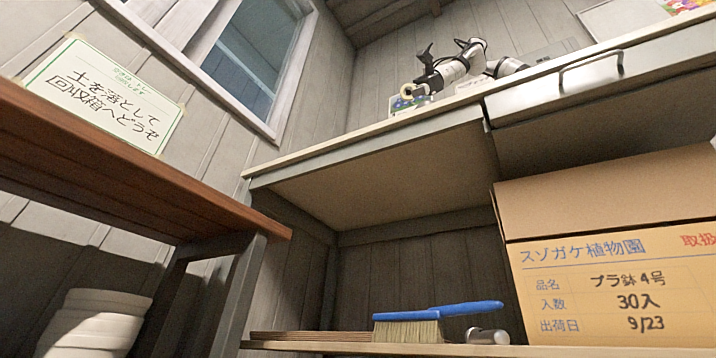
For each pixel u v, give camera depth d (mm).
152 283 745
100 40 773
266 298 1055
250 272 581
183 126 925
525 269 576
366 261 1319
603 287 506
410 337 555
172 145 879
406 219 1283
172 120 892
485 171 941
